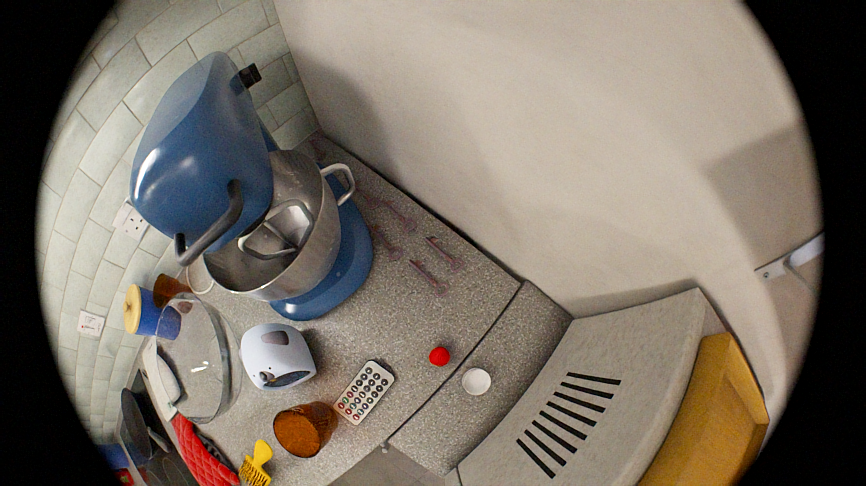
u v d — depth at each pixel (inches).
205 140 3.88
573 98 5.38
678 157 3.85
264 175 6.59
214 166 4.41
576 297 12.95
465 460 10.19
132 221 8.39
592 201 7.62
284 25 10.63
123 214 7.35
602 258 9.12
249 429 10.56
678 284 6.09
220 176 4.72
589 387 7.52
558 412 7.97
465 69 7.17
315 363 13.35
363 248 15.25
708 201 3.59
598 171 6.55
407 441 11.45
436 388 13.00
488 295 15.39
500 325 14.59
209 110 3.85
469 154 10.90
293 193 13.96
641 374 5.27
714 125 2.35
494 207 12.76
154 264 11.97
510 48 5.42
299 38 11.18
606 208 7.29
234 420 10.64
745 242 2.69
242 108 5.98
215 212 5.27
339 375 13.14
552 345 13.92
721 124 2.14
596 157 6.25
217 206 5.20
